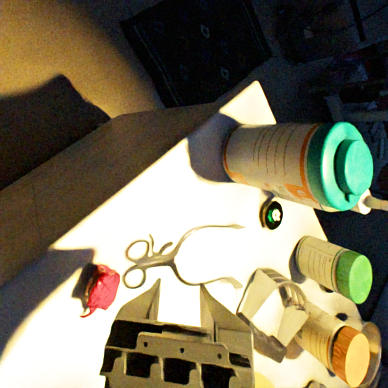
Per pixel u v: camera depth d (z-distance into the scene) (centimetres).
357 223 211.7
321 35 156.3
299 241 47.7
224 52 147.6
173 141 37.9
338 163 26.3
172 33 131.0
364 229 216.6
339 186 26.8
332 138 26.8
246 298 40.2
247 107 42.6
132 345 14.1
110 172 45.8
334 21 147.6
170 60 129.8
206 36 141.7
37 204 50.6
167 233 34.4
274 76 168.7
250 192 42.1
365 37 141.3
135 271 32.0
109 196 31.7
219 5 147.3
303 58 170.3
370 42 143.4
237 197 40.7
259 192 43.2
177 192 35.4
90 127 109.6
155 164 34.1
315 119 189.3
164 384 12.8
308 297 48.4
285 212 46.2
